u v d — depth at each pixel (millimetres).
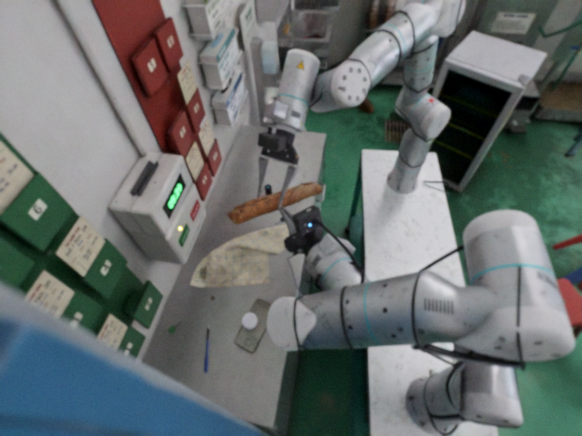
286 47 2171
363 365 1552
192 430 277
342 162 2655
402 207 1435
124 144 789
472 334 403
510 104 1803
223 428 378
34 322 129
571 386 1660
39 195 541
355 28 3112
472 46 1976
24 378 109
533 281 376
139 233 832
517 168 2541
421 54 1007
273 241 1209
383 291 482
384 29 798
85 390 140
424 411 907
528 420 1583
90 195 701
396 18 809
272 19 1630
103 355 174
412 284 454
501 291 386
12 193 504
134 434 185
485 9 2580
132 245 873
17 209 507
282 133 871
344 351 1802
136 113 819
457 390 700
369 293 499
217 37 1049
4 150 485
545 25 2778
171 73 940
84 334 158
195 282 1128
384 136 2818
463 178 2307
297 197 955
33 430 116
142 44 796
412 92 1145
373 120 2949
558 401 1624
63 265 645
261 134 816
